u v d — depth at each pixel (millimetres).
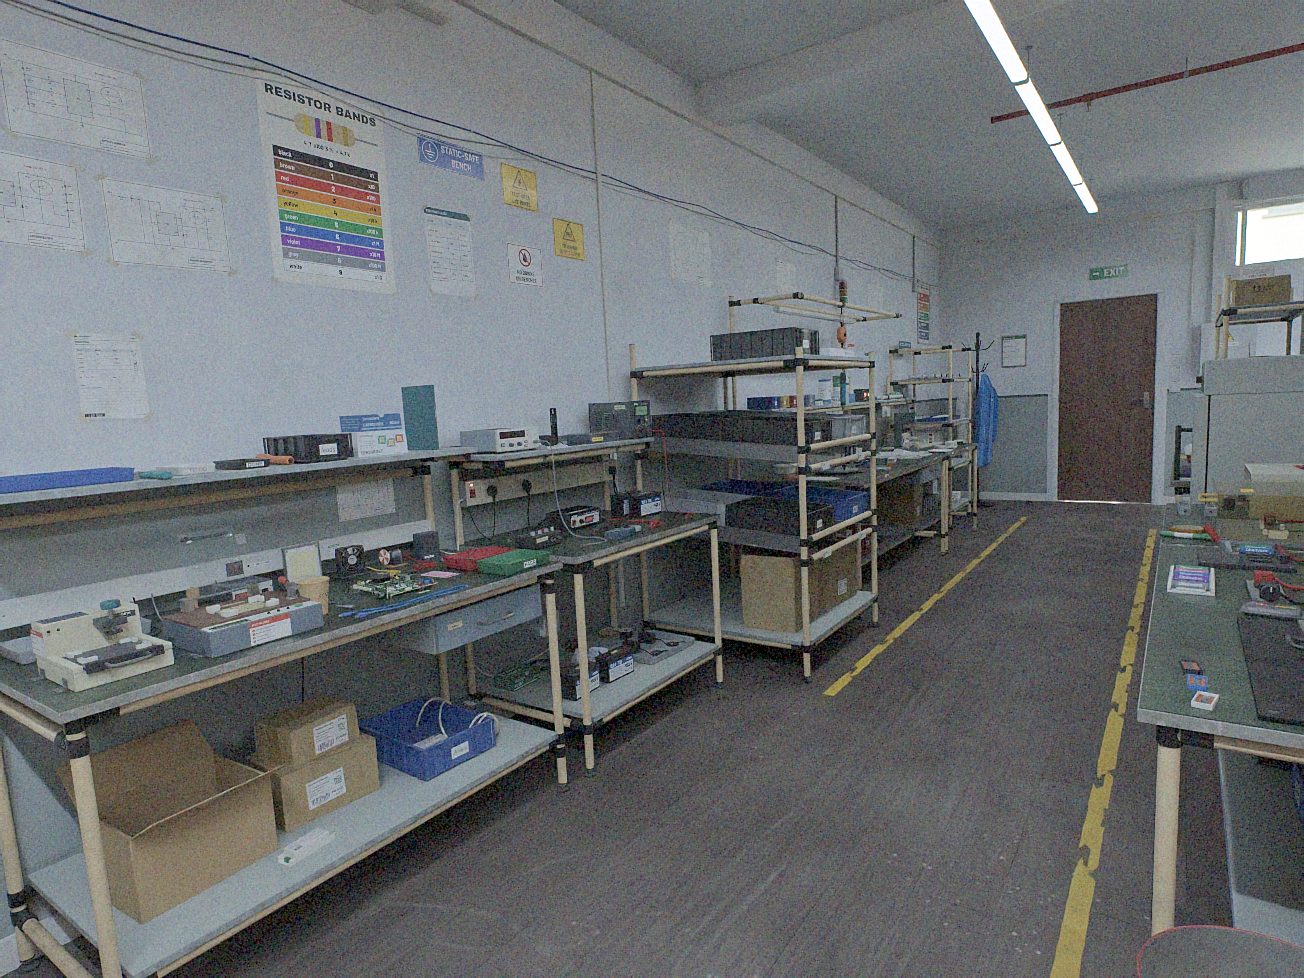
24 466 1741
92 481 1667
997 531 6333
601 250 3416
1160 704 1113
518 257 3002
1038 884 1861
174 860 1608
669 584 3971
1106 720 2734
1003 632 3757
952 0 3272
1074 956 1621
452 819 2292
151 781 1784
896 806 2240
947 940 1688
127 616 1582
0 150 1688
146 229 1929
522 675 2795
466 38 2759
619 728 2874
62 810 1820
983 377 7518
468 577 2192
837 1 3246
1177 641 1372
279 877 1697
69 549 1816
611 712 2593
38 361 1757
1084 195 5913
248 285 2144
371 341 2474
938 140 5145
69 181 1794
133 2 1892
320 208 2313
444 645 2034
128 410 1908
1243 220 6605
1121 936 1674
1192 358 6961
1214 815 2114
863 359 3638
